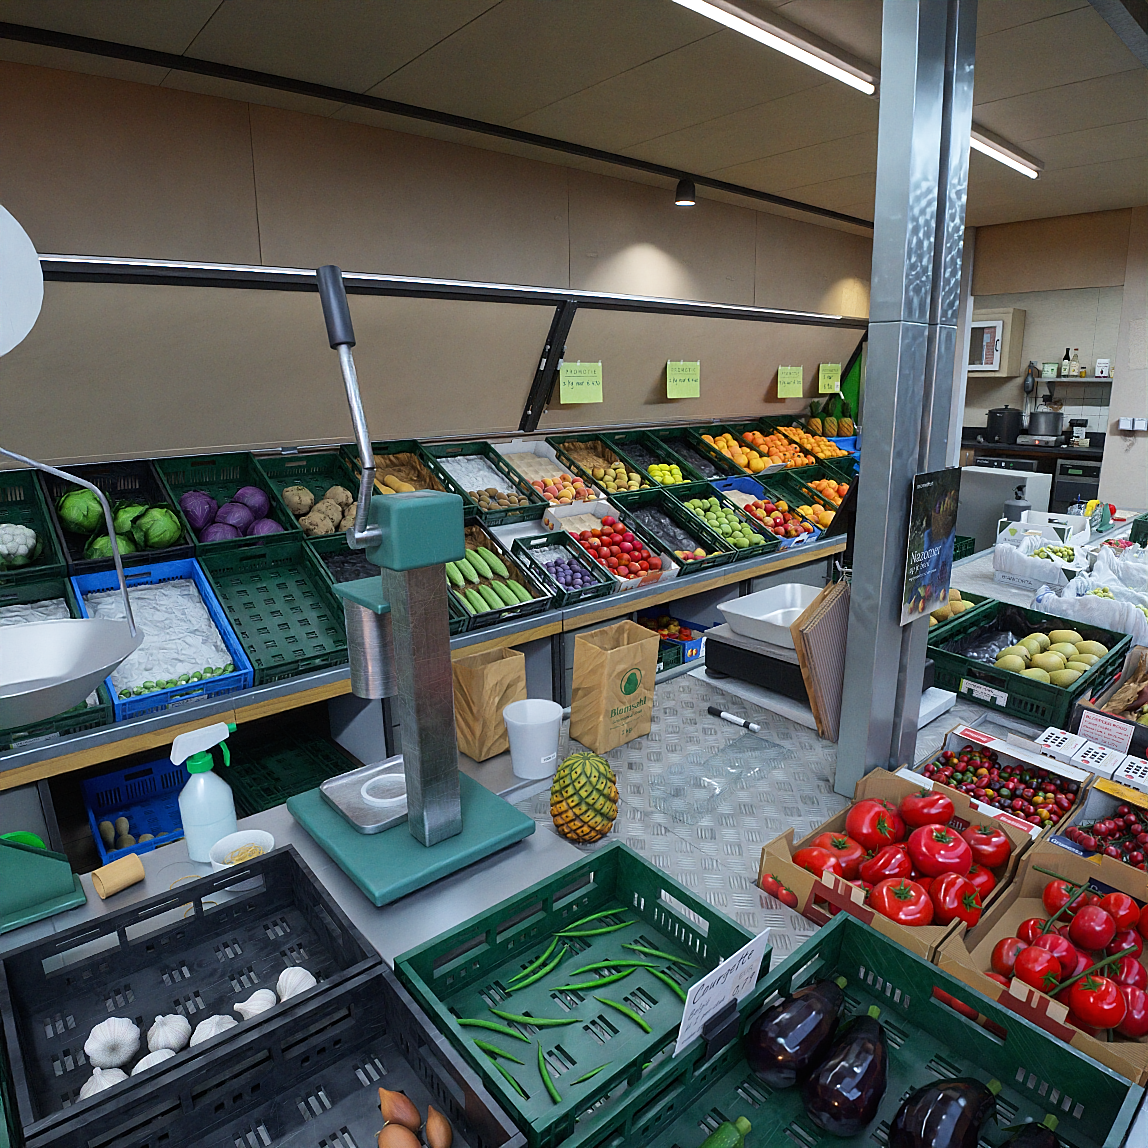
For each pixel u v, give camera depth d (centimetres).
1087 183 375.6
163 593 262.5
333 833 124.1
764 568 405.8
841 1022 101.7
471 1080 78.8
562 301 367.6
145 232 247.1
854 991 106.9
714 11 190.2
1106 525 384.4
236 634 247.2
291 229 278.2
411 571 109.2
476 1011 99.3
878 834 131.5
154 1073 77.3
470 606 298.2
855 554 141.6
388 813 128.9
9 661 108.6
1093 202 415.9
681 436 507.6
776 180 381.0
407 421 360.1
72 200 231.7
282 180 272.7
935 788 140.9
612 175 370.1
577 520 387.6
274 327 290.2
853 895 112.7
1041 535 336.4
